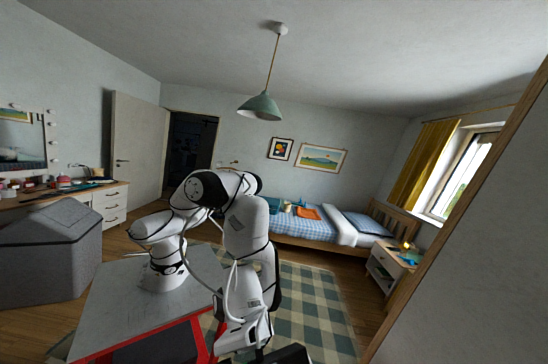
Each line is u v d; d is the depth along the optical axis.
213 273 0.754
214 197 0.368
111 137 1.973
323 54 1.255
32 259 1.012
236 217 0.380
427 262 0.292
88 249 1.218
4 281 1.002
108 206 1.838
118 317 0.523
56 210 1.073
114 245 1.779
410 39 0.979
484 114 1.525
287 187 2.862
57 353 0.904
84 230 1.132
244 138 2.727
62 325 1.032
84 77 1.695
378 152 2.604
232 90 2.473
